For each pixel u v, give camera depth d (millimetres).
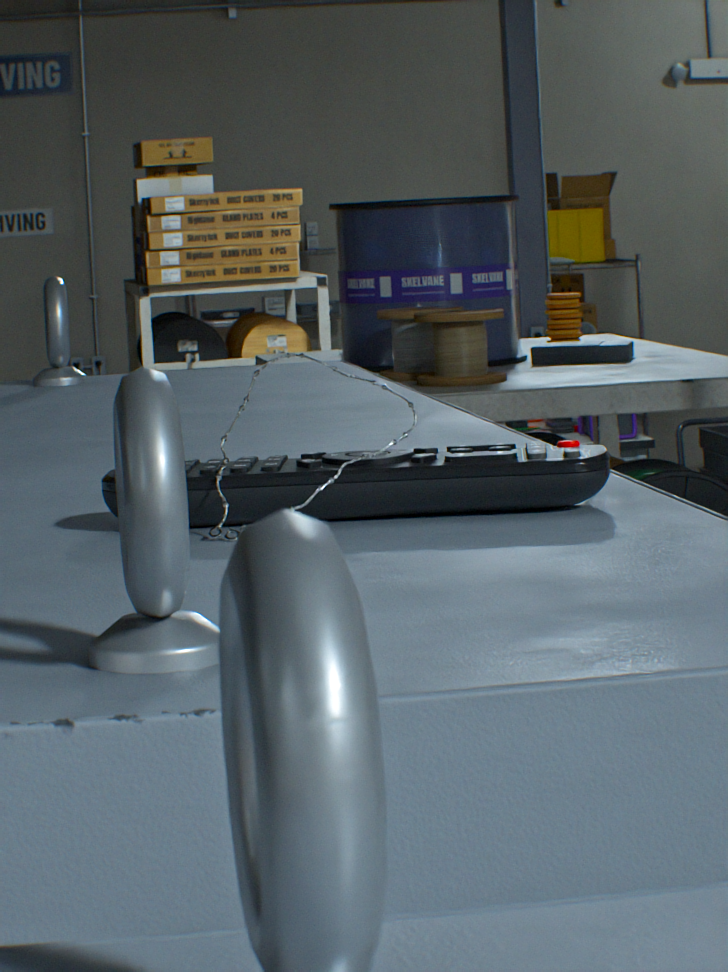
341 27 13930
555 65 14119
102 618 694
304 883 287
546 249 11818
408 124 14036
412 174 14066
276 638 290
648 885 575
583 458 862
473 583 722
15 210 13773
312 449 1143
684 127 14259
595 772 570
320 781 284
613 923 377
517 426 11312
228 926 562
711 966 352
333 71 13948
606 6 14127
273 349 9433
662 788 573
